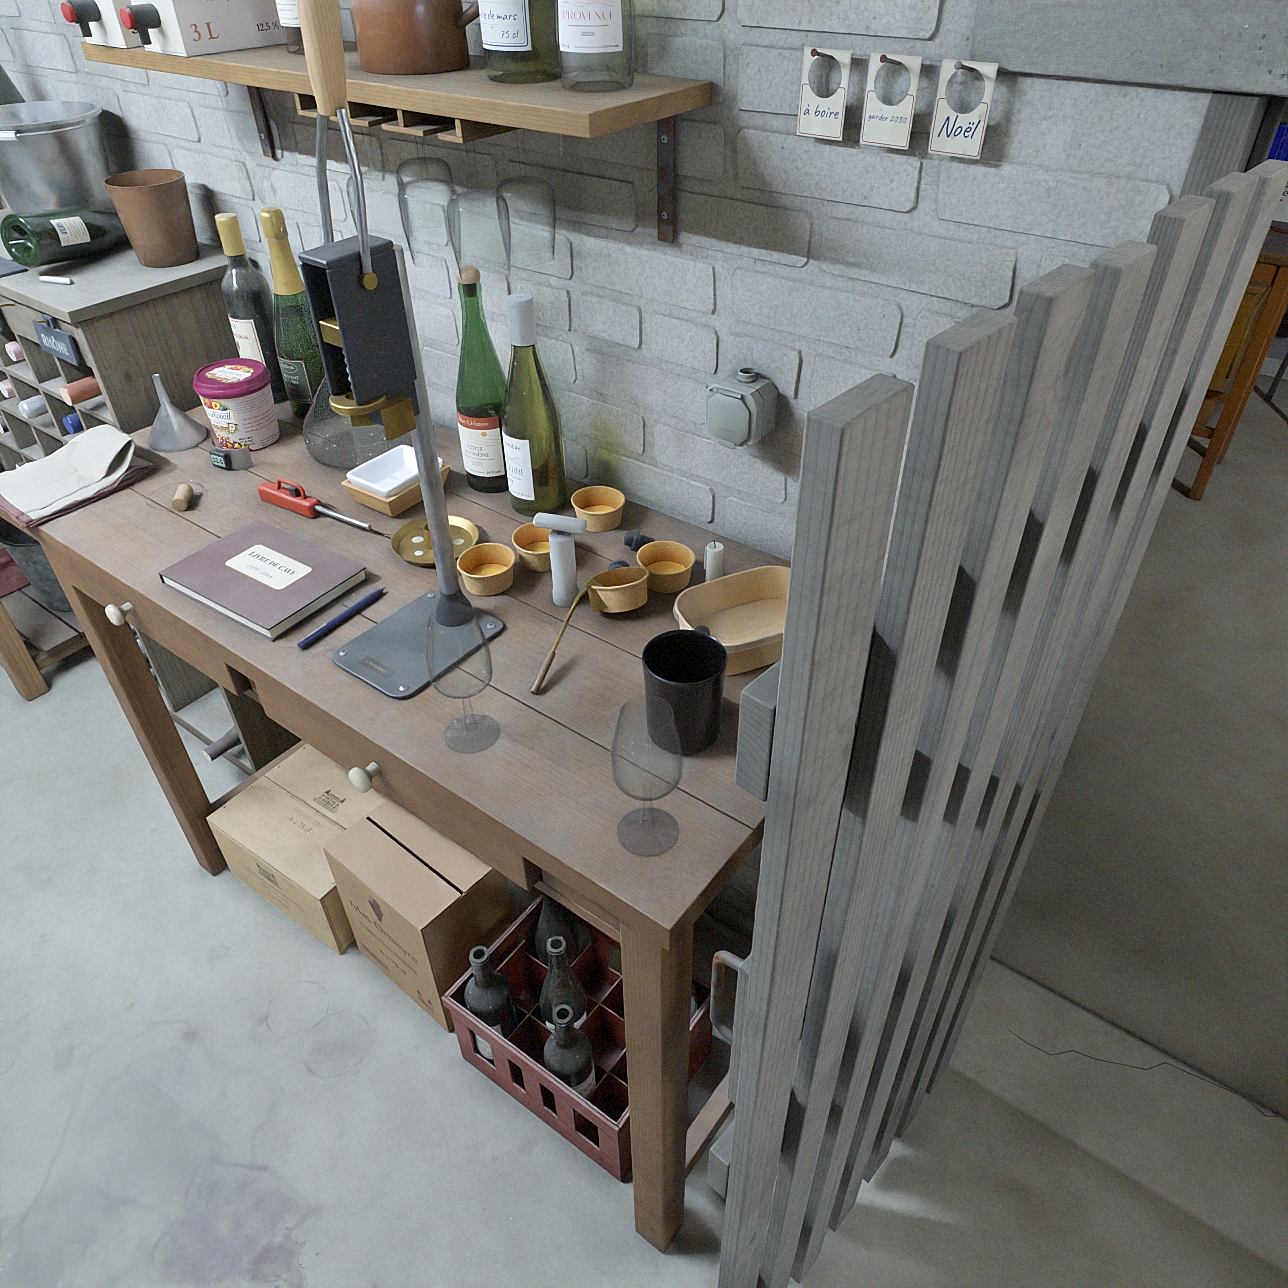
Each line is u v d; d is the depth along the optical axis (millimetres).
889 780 614
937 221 926
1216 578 2742
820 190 978
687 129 1032
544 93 937
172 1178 1505
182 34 1144
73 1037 1690
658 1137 1172
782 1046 703
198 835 1882
